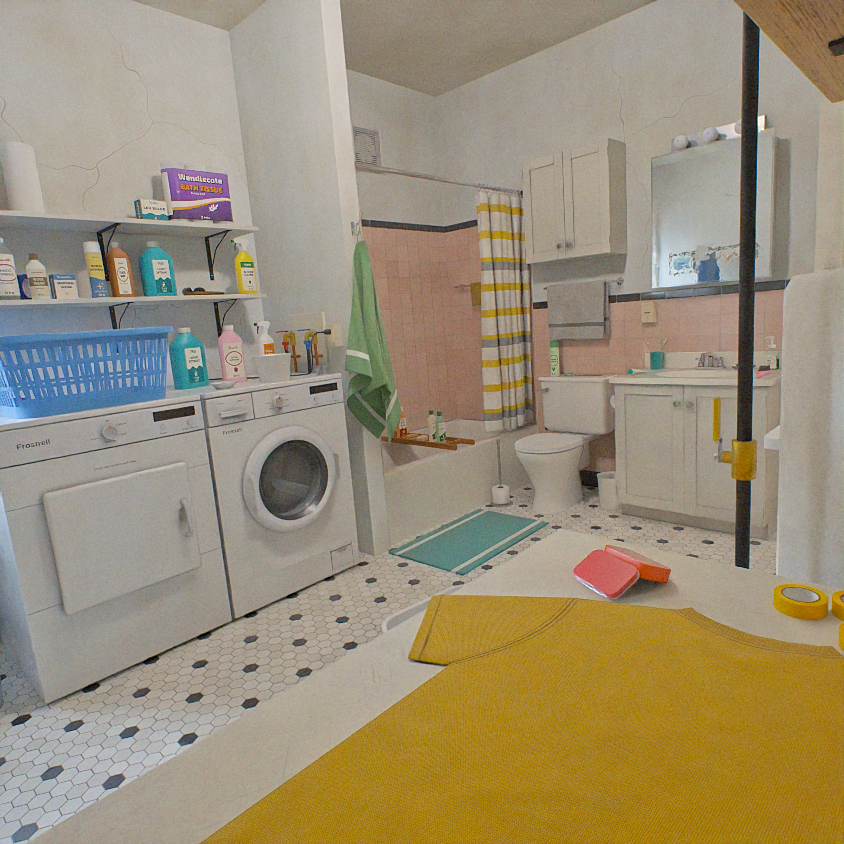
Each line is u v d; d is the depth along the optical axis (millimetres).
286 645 2263
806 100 2789
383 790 504
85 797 1580
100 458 2049
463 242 4335
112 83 2742
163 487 2178
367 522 3047
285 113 2918
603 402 3565
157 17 2867
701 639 687
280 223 3110
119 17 2745
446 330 4520
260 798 512
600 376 3614
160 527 2180
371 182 3902
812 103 2775
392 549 3135
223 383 2422
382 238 3992
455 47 3523
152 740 1785
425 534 3288
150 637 2215
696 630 707
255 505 2451
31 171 2366
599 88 3454
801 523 922
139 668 2183
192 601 2326
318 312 2988
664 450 3089
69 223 2490
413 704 613
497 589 865
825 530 874
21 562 1898
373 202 3925
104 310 2779
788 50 390
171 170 2794
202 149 3068
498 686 633
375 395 2883
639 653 672
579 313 3715
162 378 2228
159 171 2919
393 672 680
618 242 3419
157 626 2231
